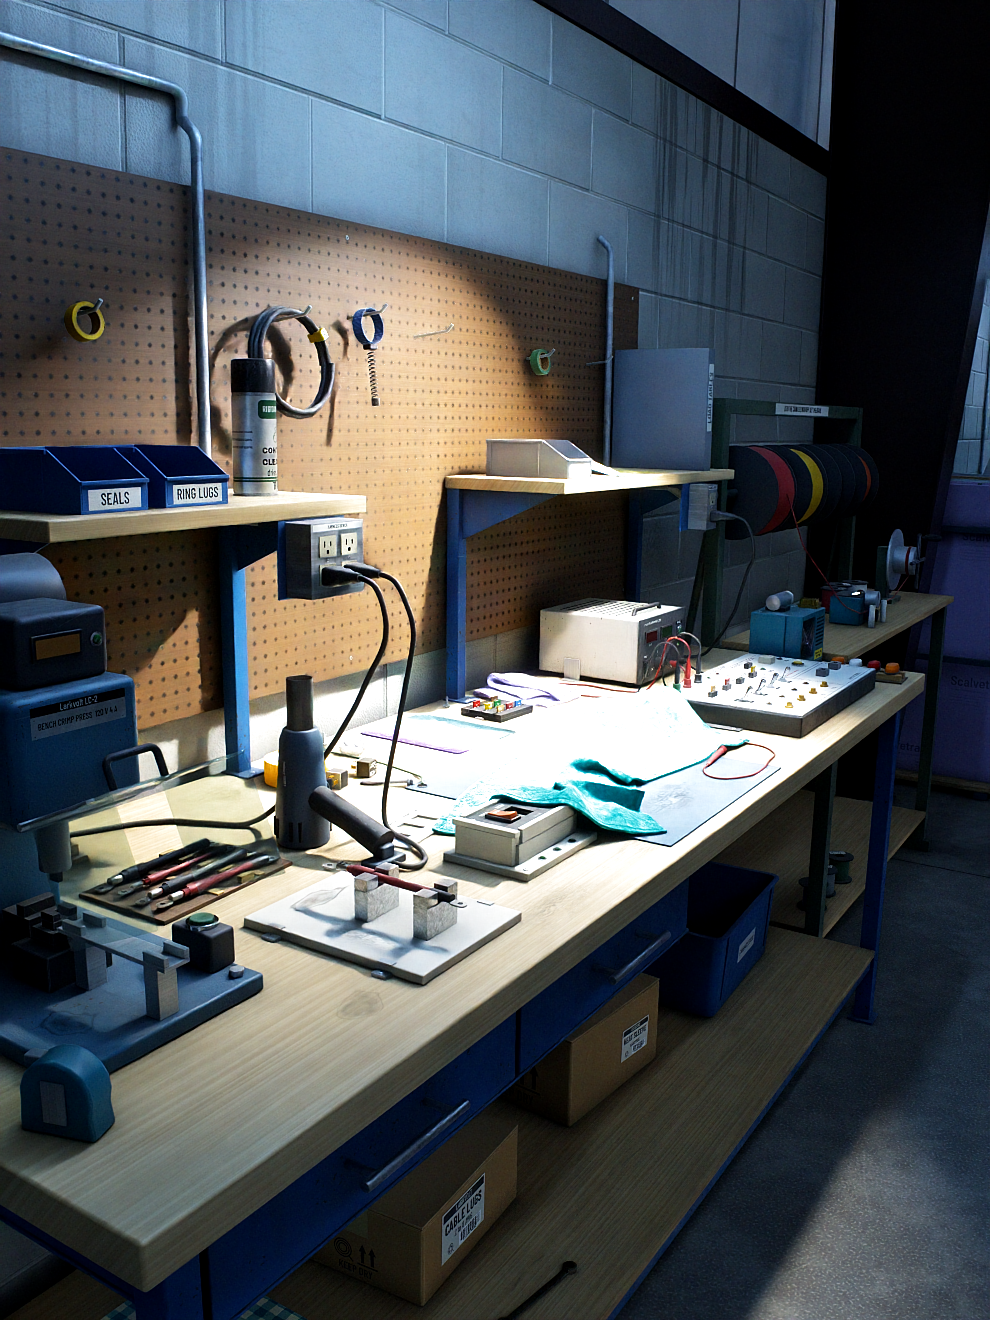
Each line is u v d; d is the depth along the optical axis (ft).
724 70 12.389
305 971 4.101
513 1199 6.359
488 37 7.782
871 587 14.790
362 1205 3.730
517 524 8.693
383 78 6.951
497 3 7.823
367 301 6.948
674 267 10.632
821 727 7.522
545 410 8.837
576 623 8.706
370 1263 5.659
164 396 5.739
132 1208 2.826
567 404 9.107
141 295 5.541
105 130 5.340
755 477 10.198
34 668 3.565
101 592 5.563
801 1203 7.339
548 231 8.735
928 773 13.392
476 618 8.375
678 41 11.334
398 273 7.161
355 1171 3.594
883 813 9.283
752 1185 7.521
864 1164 7.737
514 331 8.344
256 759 6.740
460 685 8.095
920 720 16.008
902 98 13.600
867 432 14.497
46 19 4.998
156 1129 3.155
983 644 15.340
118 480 4.554
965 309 13.634
